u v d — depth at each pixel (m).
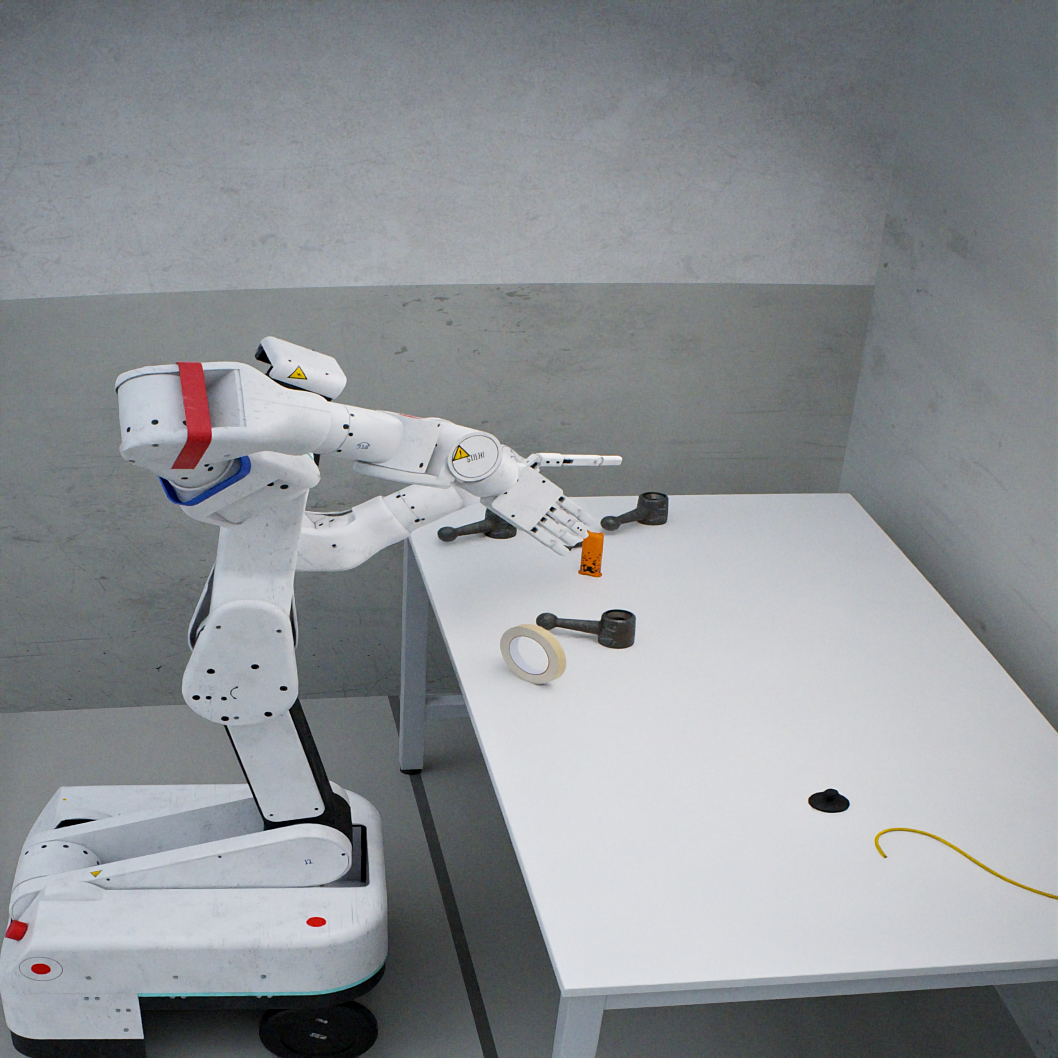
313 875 2.945
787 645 2.920
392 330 3.449
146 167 3.147
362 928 2.878
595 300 3.426
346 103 3.078
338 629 3.998
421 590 3.508
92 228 3.233
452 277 3.369
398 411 3.591
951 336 3.115
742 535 3.281
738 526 3.315
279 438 1.995
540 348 3.502
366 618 3.981
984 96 2.790
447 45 3.002
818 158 3.211
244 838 2.917
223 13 2.926
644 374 3.562
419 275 3.361
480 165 3.191
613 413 3.628
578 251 3.342
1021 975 2.260
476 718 2.725
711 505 3.396
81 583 3.851
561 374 3.550
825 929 2.283
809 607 3.036
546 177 3.218
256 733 2.768
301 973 2.895
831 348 3.538
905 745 2.658
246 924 2.878
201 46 2.972
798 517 3.354
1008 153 2.752
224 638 2.569
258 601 2.532
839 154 3.206
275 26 2.952
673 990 2.209
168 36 2.952
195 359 3.466
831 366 3.570
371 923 2.890
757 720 2.718
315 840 2.886
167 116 3.072
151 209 3.213
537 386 3.568
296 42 2.979
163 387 1.962
